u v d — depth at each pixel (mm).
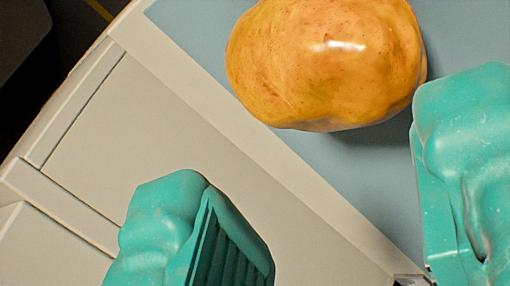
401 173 299
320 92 159
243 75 173
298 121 177
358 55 142
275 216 488
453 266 66
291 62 154
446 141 76
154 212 108
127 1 1476
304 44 150
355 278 558
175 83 325
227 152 462
